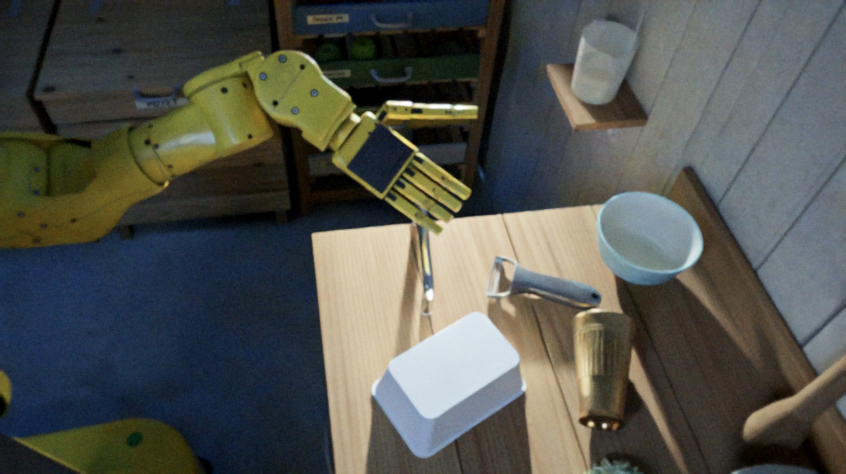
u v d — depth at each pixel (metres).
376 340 0.865
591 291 0.907
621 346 0.800
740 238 0.918
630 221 0.985
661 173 1.108
